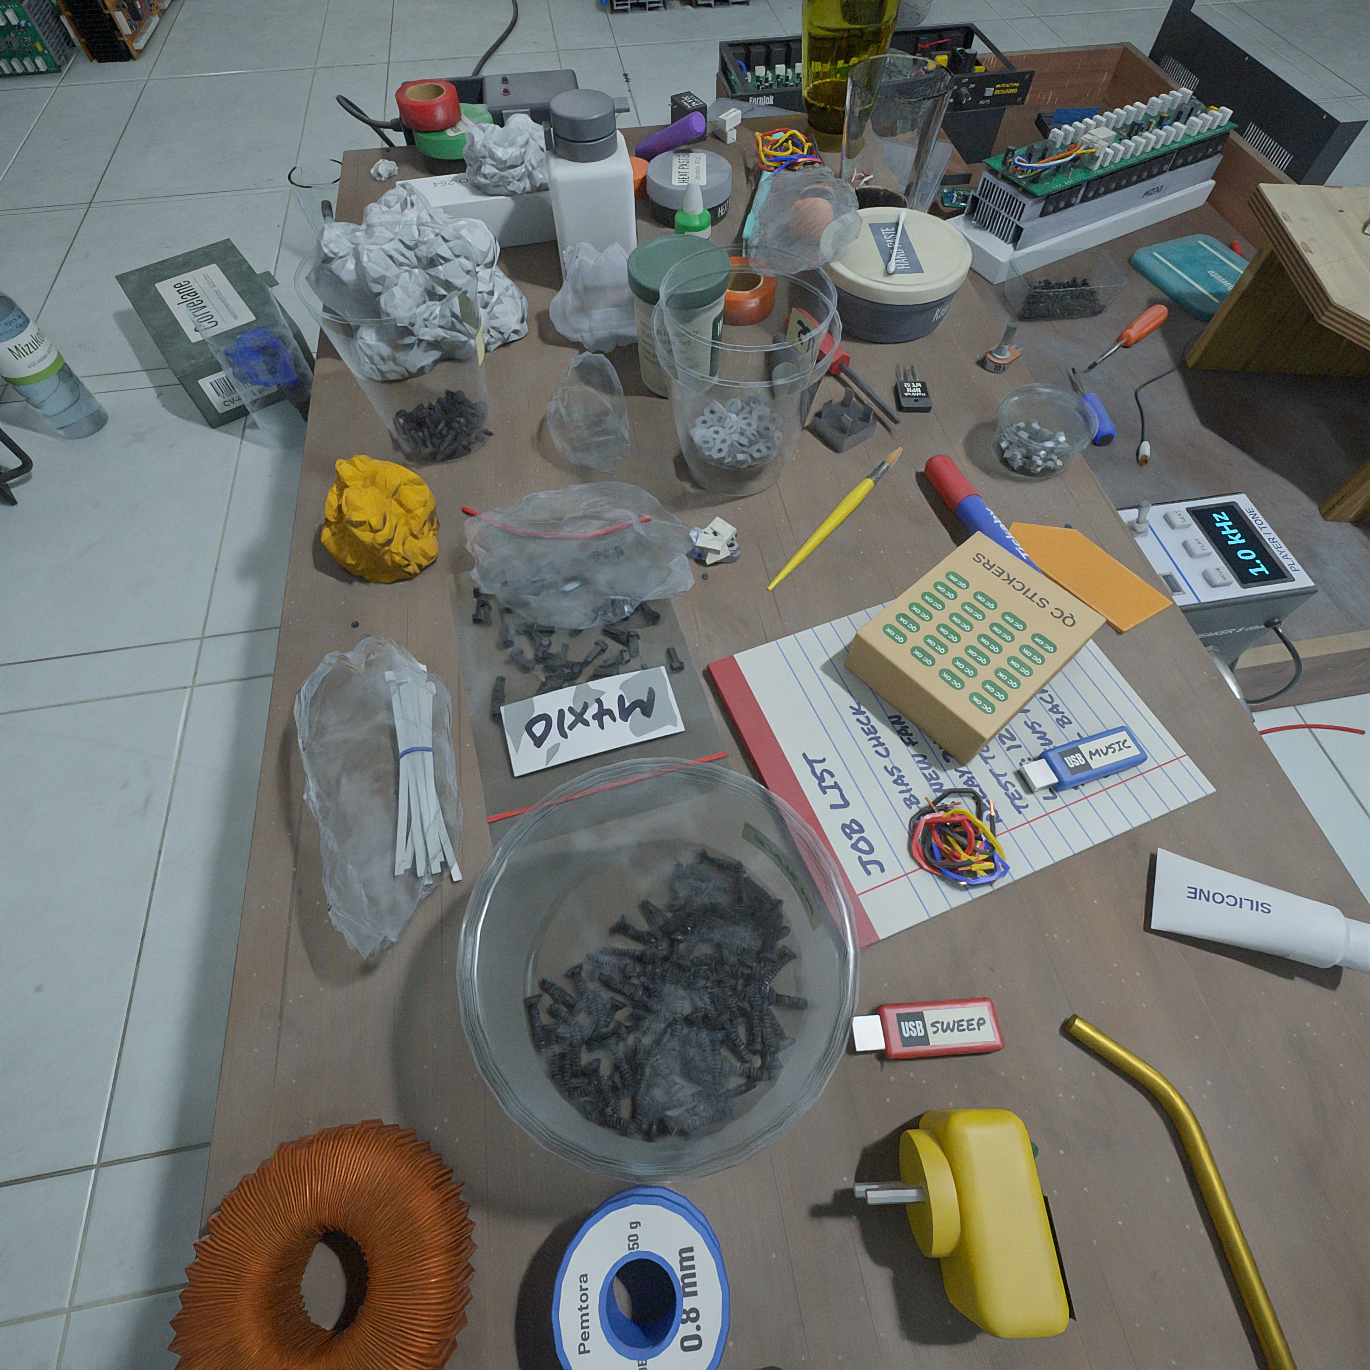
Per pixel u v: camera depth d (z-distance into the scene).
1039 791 0.345
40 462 0.949
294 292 1.141
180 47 1.610
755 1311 0.254
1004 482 0.459
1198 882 0.318
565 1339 0.225
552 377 0.511
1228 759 0.362
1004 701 0.334
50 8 1.542
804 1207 0.269
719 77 1.260
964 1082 0.290
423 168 0.660
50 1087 0.586
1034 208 1.033
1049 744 0.358
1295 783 0.721
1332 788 0.718
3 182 1.312
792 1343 0.250
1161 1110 0.285
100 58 1.568
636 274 0.437
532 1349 0.249
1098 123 1.084
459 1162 0.276
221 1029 0.608
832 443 0.474
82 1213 0.544
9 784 0.719
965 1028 0.292
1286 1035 0.299
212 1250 0.235
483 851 0.338
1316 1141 0.280
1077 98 1.389
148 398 1.013
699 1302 0.229
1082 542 0.430
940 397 0.501
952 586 0.368
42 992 0.622
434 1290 0.230
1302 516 0.851
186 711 0.763
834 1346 0.250
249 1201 0.241
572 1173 0.275
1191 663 0.391
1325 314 0.743
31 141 1.390
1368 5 1.738
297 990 0.307
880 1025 0.295
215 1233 0.237
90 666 0.789
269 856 0.337
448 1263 0.235
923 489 0.456
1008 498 0.452
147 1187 0.552
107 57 1.570
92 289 1.144
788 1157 0.277
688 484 0.458
